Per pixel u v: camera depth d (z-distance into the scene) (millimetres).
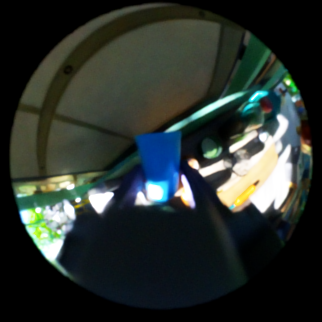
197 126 283
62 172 373
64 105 130
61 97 98
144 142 99
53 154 218
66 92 103
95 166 692
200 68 264
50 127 126
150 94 346
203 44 115
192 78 325
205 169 314
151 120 561
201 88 439
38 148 105
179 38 97
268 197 665
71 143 284
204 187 64
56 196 262
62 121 164
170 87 352
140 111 429
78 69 74
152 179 114
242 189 261
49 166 230
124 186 77
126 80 218
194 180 77
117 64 142
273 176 664
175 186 123
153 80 275
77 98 154
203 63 231
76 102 163
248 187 251
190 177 83
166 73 261
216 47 118
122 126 465
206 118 244
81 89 139
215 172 303
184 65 234
